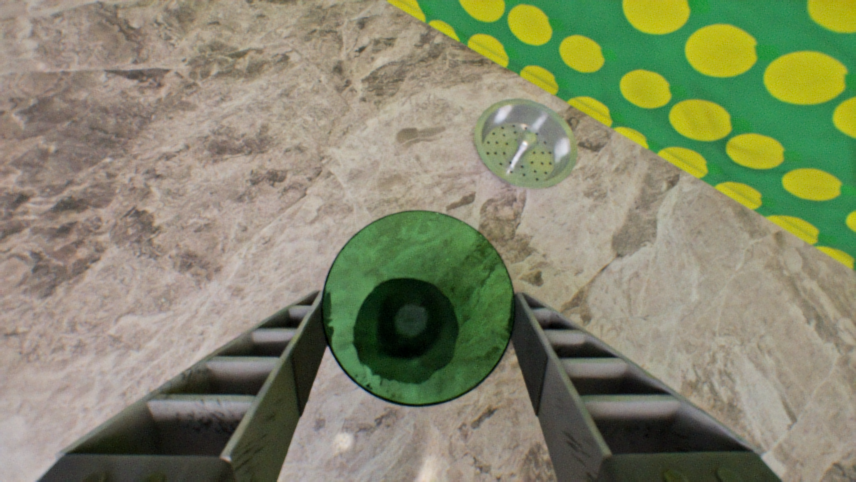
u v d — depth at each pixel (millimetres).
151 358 228
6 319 226
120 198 264
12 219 248
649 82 295
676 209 323
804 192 295
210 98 305
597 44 294
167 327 236
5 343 221
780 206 316
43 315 229
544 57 329
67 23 316
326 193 286
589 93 333
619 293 286
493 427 239
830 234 310
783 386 275
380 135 313
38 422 208
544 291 279
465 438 235
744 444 78
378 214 285
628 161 337
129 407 84
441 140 319
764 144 283
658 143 334
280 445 99
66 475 67
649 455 75
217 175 280
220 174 281
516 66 353
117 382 221
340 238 274
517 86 354
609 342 270
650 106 310
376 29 358
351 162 299
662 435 95
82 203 259
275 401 96
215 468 71
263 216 273
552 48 318
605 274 291
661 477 71
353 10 364
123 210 261
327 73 330
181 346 233
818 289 312
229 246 261
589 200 315
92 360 224
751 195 323
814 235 319
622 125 340
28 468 200
